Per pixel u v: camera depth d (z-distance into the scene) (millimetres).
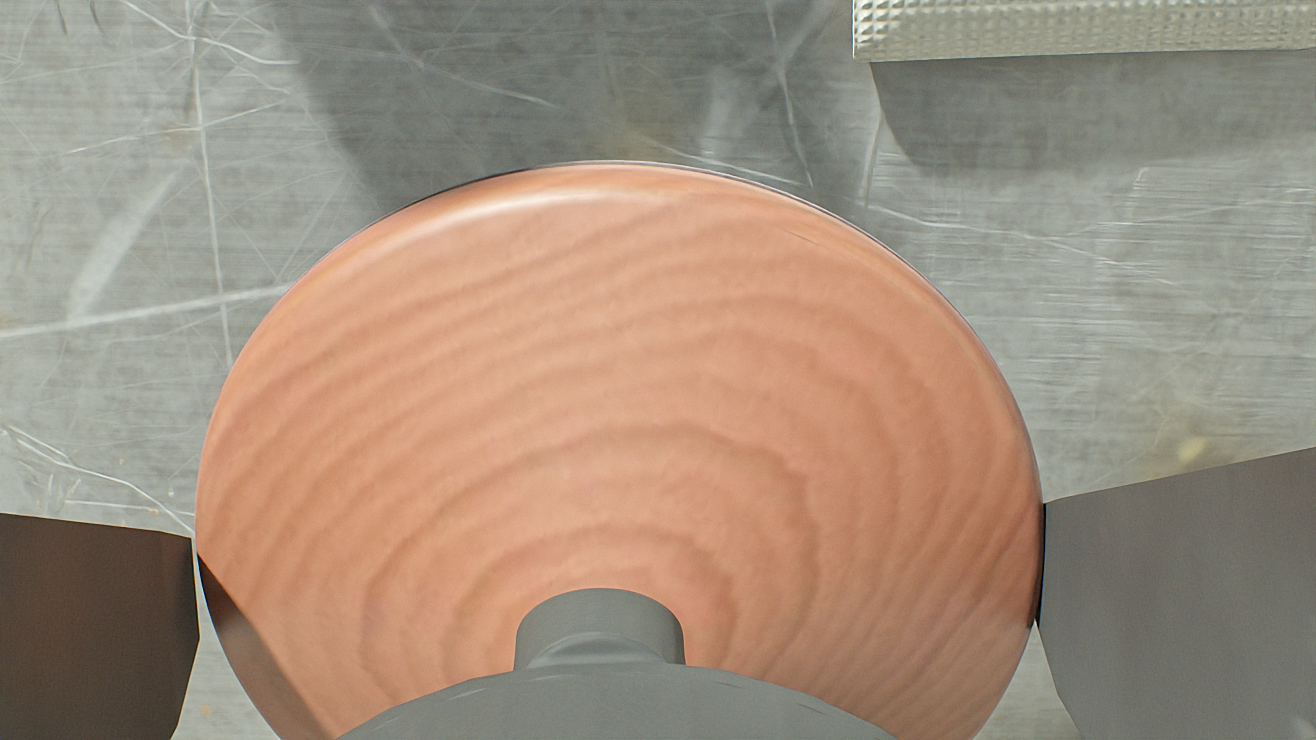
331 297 220
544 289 215
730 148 264
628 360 215
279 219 270
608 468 216
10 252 273
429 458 219
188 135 265
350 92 262
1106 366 276
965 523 226
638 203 214
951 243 269
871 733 137
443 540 220
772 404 217
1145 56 257
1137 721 207
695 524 217
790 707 135
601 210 214
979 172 264
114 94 263
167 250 272
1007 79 259
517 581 218
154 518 290
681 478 216
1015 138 262
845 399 218
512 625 219
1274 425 279
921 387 220
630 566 217
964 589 230
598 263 215
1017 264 270
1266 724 179
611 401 216
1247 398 277
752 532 218
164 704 224
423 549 221
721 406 216
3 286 275
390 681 230
